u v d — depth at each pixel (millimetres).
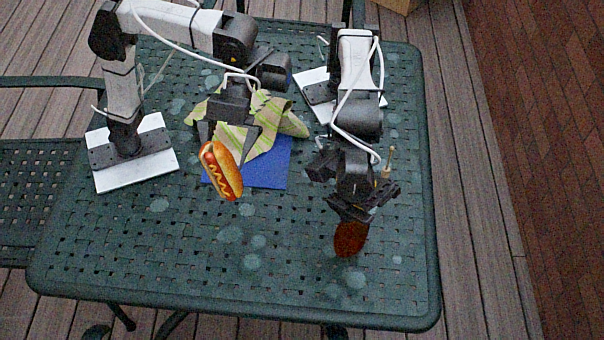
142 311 1764
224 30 852
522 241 1964
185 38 884
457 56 2604
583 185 1543
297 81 1412
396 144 1301
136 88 1086
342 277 1079
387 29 2718
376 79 1441
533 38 1935
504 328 1758
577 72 1602
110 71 997
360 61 883
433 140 2261
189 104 1367
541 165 1832
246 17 879
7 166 1601
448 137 2274
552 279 1709
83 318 1742
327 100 1362
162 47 1503
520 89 2042
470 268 1893
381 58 884
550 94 1783
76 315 1747
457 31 2726
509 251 1941
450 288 1844
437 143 2252
